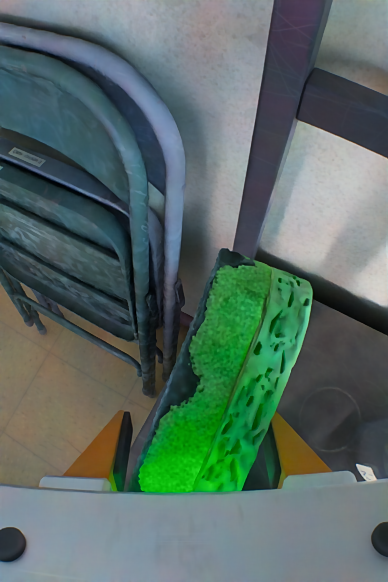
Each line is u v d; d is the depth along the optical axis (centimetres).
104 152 38.6
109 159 38.9
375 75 21.8
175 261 50.2
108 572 5.1
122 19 27.5
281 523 5.8
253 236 36.5
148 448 9.8
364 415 43.6
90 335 86.9
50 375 116.4
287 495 6.3
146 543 5.6
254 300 10.2
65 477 9.1
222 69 28.0
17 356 118.7
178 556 5.4
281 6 15.0
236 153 36.8
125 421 11.5
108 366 116.7
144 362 79.4
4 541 5.4
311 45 16.2
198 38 26.2
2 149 48.5
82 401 113.4
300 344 10.0
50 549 5.4
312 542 5.5
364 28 19.4
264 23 22.5
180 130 37.8
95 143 38.6
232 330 10.0
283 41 16.7
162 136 32.7
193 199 49.5
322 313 48.1
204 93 31.4
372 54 20.6
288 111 20.7
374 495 6.1
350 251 41.7
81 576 5.1
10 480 105.7
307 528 5.7
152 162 39.3
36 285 83.4
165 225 44.0
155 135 35.4
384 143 19.4
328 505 6.0
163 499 6.4
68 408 112.8
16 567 5.1
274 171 26.3
